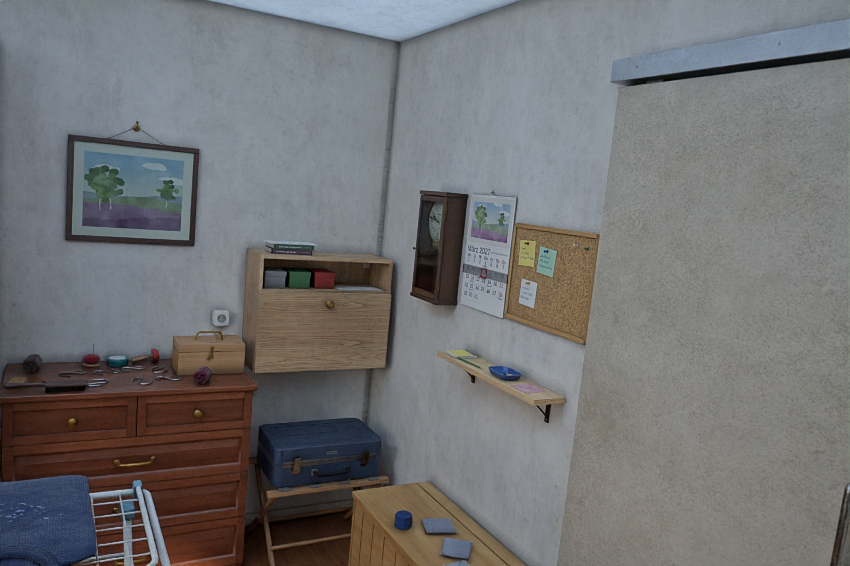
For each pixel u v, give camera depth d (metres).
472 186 2.672
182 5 2.793
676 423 1.708
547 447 2.233
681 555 1.685
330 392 3.397
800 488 1.419
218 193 2.983
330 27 3.102
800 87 1.438
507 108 2.474
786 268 1.458
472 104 2.685
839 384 1.353
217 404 2.694
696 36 1.742
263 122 3.027
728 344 1.581
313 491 2.920
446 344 2.823
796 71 1.447
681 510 1.688
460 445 2.709
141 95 2.774
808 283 1.415
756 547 1.505
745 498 1.532
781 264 1.469
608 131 2.016
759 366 1.510
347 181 3.261
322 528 3.335
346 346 3.117
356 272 3.341
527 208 2.356
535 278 2.289
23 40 2.551
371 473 3.073
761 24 1.579
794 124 1.449
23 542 1.238
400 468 3.171
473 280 2.636
